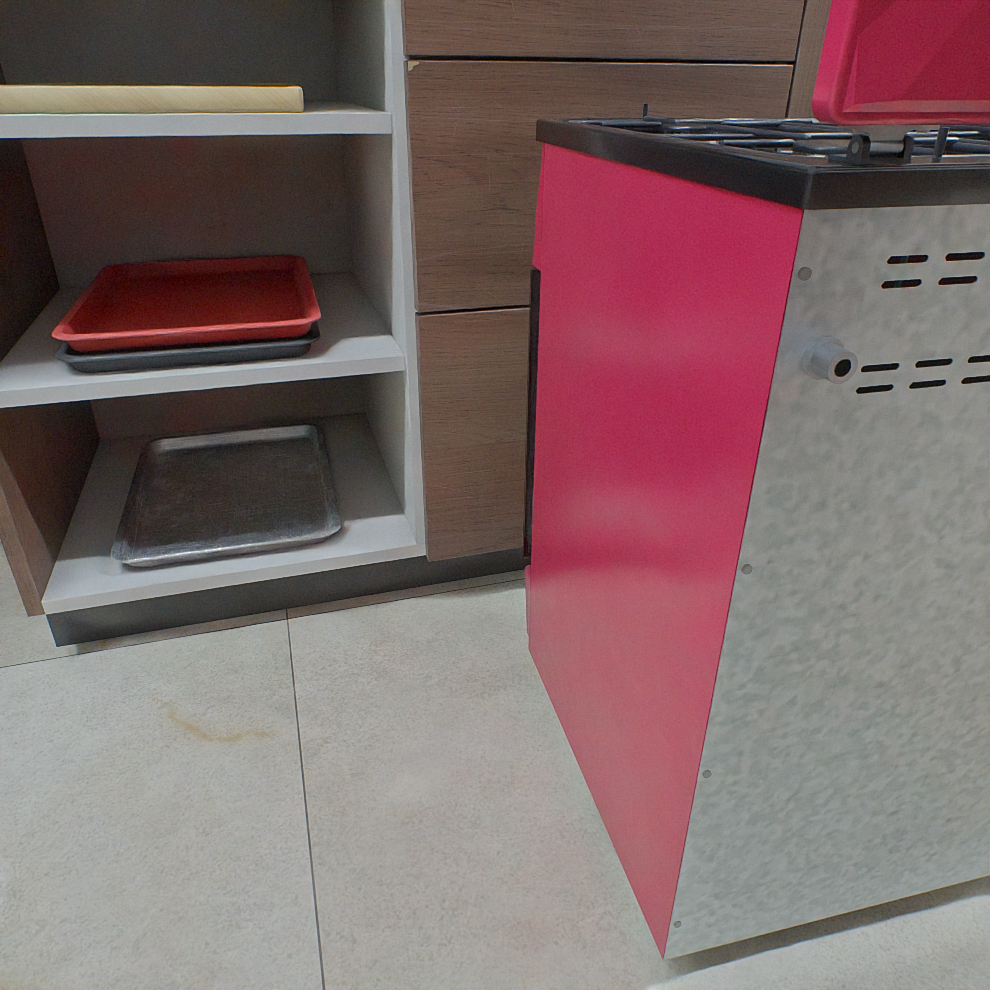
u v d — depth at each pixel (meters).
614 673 0.615
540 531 0.786
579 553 0.669
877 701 0.495
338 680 0.891
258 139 1.108
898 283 0.736
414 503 0.940
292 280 1.060
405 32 0.690
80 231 1.096
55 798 0.743
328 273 1.214
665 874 0.556
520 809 0.736
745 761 0.490
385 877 0.672
